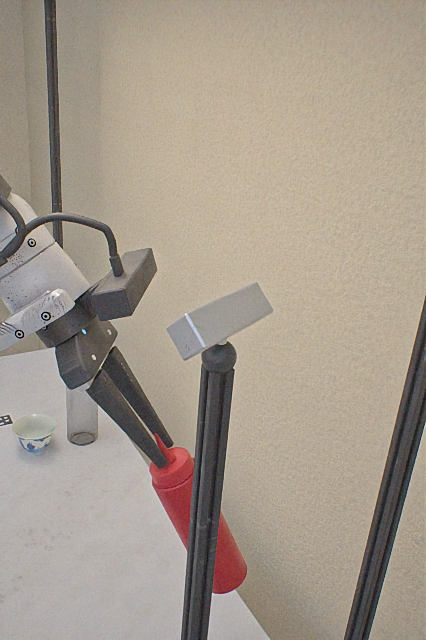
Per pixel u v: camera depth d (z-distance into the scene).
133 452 1.304
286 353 0.962
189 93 1.114
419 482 0.750
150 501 1.173
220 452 0.509
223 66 1.001
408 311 0.725
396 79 0.690
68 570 1.012
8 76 2.091
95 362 0.575
